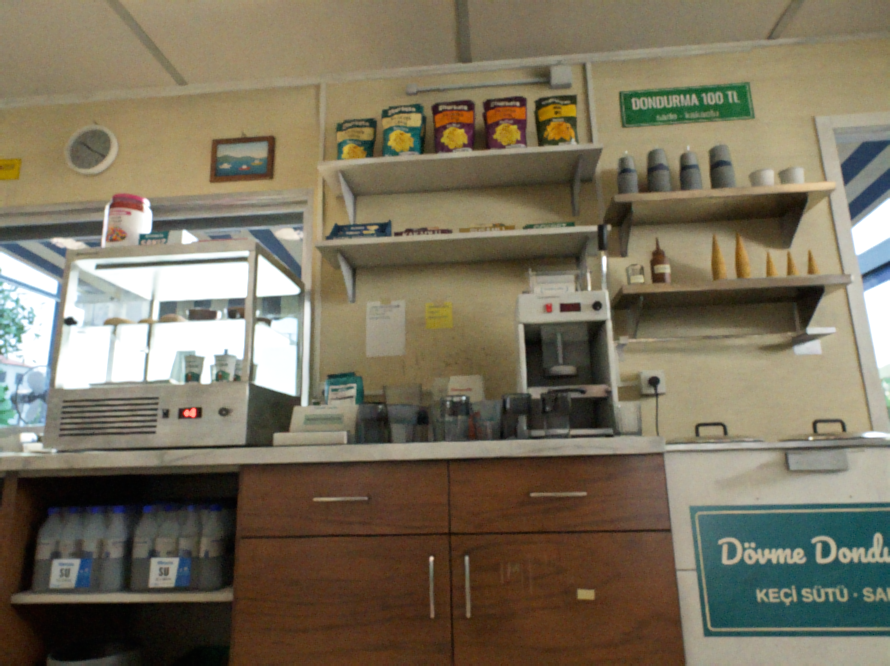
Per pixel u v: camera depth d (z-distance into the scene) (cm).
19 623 152.1
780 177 201.1
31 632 155.8
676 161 218.3
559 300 163.9
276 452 144.9
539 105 206.3
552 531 137.9
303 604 138.8
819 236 207.5
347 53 225.7
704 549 140.1
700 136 219.7
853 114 215.8
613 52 228.2
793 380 197.3
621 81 227.5
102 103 245.2
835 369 197.0
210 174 231.6
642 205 196.3
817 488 141.1
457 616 135.4
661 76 226.6
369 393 207.2
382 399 207.5
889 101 216.6
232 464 149.7
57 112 246.1
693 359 201.6
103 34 212.4
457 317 211.9
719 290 185.8
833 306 201.7
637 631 131.6
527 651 132.6
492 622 134.5
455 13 206.9
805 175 212.9
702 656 135.2
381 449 142.9
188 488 205.1
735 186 199.9
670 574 133.7
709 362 200.9
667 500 137.2
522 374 160.1
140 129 240.8
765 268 206.5
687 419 197.3
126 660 155.2
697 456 145.0
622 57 228.0
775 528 139.9
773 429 194.3
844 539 138.1
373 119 232.9
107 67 230.0
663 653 130.2
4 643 147.3
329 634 136.8
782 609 135.9
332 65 232.4
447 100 232.0
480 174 211.1
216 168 232.8
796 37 223.1
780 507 140.8
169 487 205.8
